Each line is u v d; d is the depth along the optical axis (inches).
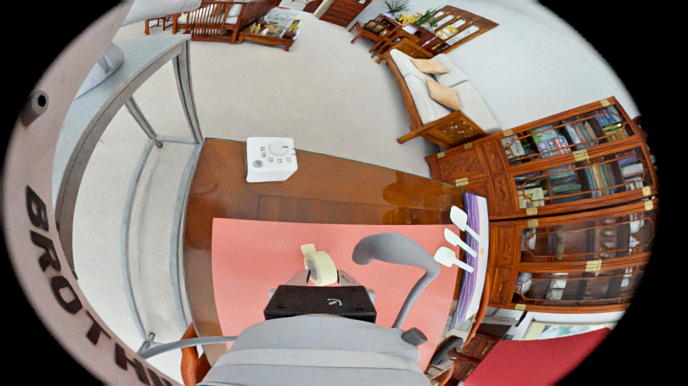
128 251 21.75
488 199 46.01
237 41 44.38
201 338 2.30
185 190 29.20
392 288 11.64
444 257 14.39
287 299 4.34
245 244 8.41
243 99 42.61
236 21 29.72
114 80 4.38
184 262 7.03
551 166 27.14
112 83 4.35
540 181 34.87
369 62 77.57
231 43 42.43
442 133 54.49
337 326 2.37
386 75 79.87
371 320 3.59
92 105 3.82
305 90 52.50
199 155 8.33
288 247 9.31
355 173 12.48
